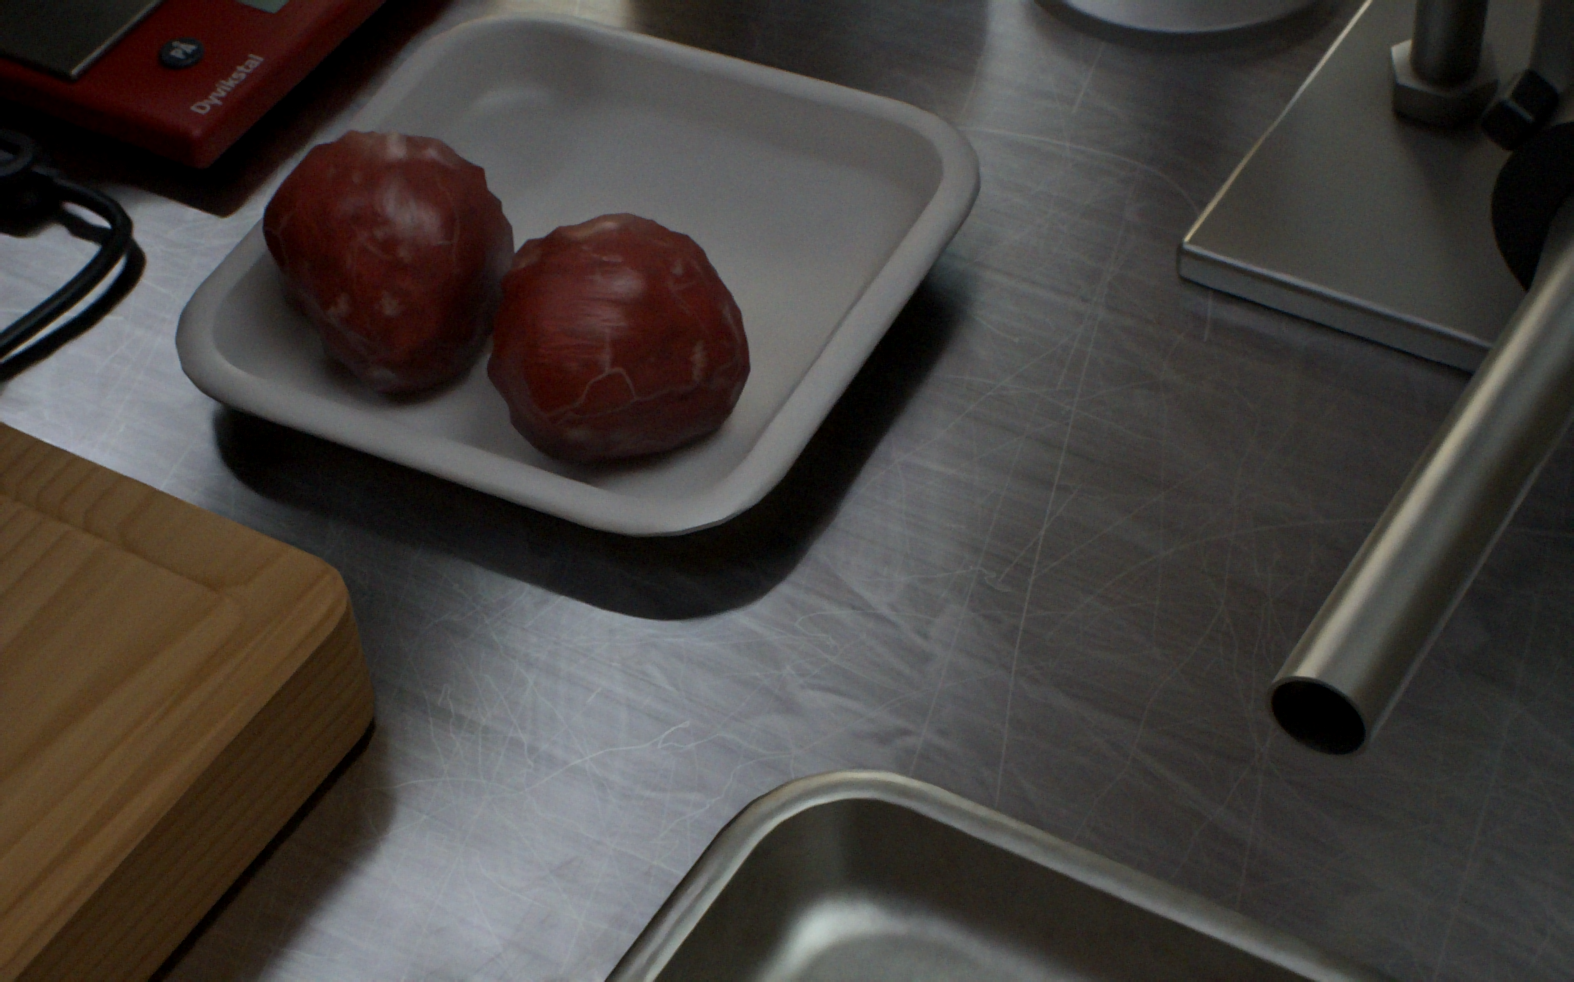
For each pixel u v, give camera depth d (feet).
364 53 2.806
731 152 2.645
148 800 2.048
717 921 2.023
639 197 2.622
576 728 2.236
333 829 2.194
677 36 2.778
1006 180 2.601
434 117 2.686
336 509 2.412
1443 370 2.398
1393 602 1.888
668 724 2.230
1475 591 2.242
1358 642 1.868
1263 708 2.187
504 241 2.455
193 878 2.111
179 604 2.167
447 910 2.135
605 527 2.288
